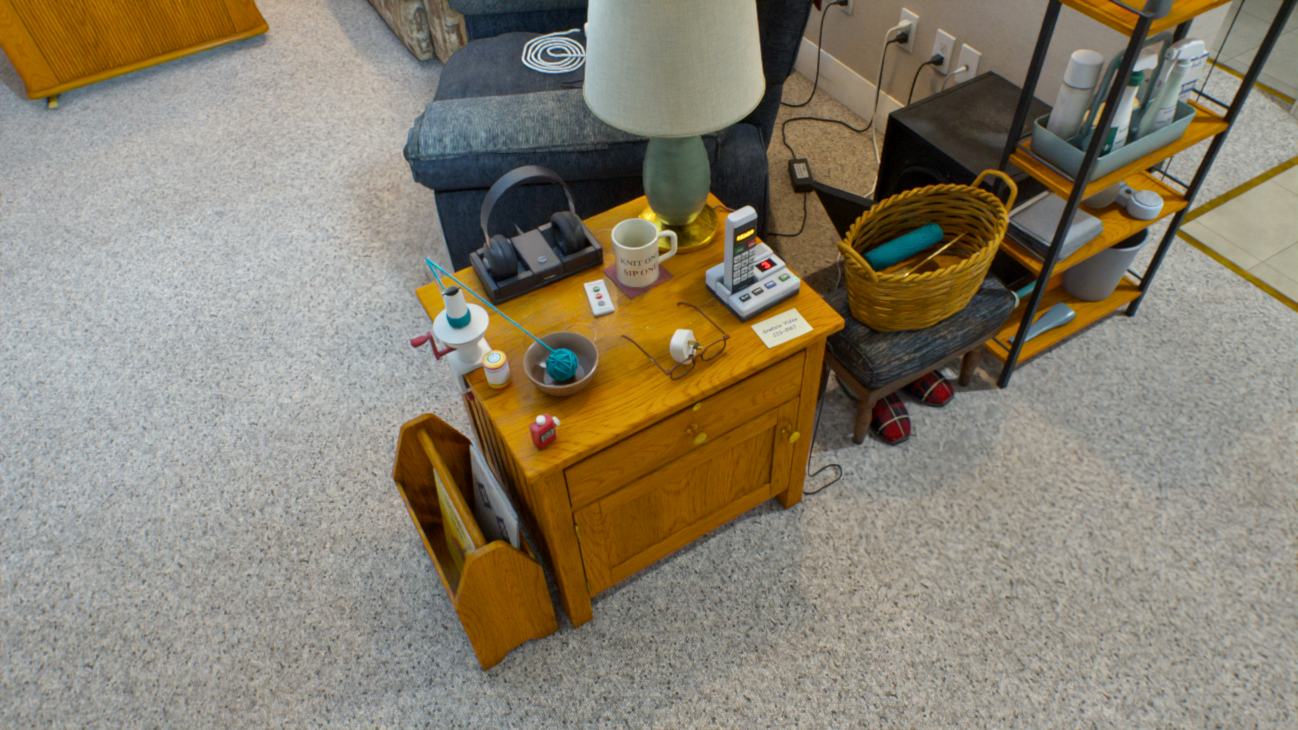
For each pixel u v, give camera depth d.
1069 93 1.761
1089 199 2.033
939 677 1.749
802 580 1.898
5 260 2.716
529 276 1.625
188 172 2.973
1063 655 1.767
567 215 1.652
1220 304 2.366
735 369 1.508
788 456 1.841
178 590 1.952
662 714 1.727
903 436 2.107
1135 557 1.898
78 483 2.154
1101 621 1.809
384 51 3.436
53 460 2.204
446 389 2.296
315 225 2.759
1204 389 2.183
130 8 3.216
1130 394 2.184
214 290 2.585
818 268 2.529
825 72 3.073
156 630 1.893
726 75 1.381
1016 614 1.827
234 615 1.907
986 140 2.177
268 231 2.751
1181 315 2.346
